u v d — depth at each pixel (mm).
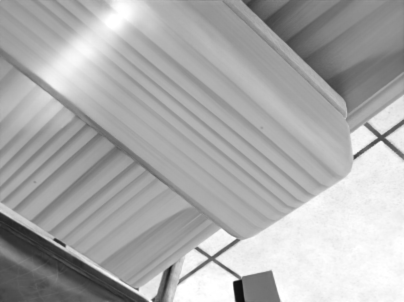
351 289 1500
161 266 325
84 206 306
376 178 1326
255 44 231
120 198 302
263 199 246
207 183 243
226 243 1444
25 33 214
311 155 234
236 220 252
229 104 224
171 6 208
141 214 307
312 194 244
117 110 228
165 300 958
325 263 1460
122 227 312
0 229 821
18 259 837
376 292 1501
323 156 234
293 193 244
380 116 1246
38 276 851
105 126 232
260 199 246
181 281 1516
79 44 215
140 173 294
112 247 319
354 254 1441
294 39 254
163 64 217
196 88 222
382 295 1505
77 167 294
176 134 232
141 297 899
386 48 254
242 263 1474
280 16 249
